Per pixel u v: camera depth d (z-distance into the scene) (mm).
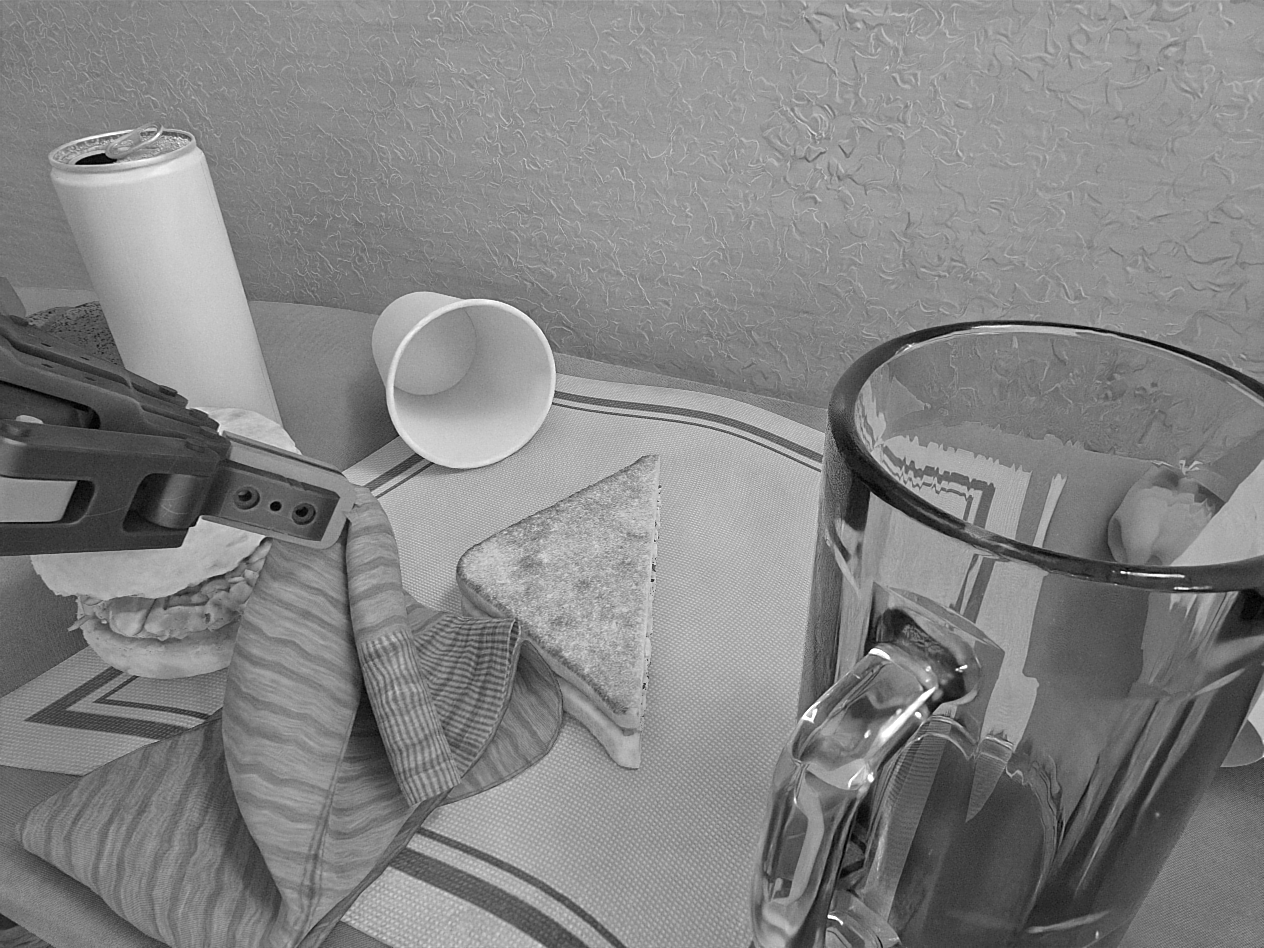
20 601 364
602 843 269
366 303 753
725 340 621
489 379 476
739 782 285
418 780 253
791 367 609
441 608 353
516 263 664
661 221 594
